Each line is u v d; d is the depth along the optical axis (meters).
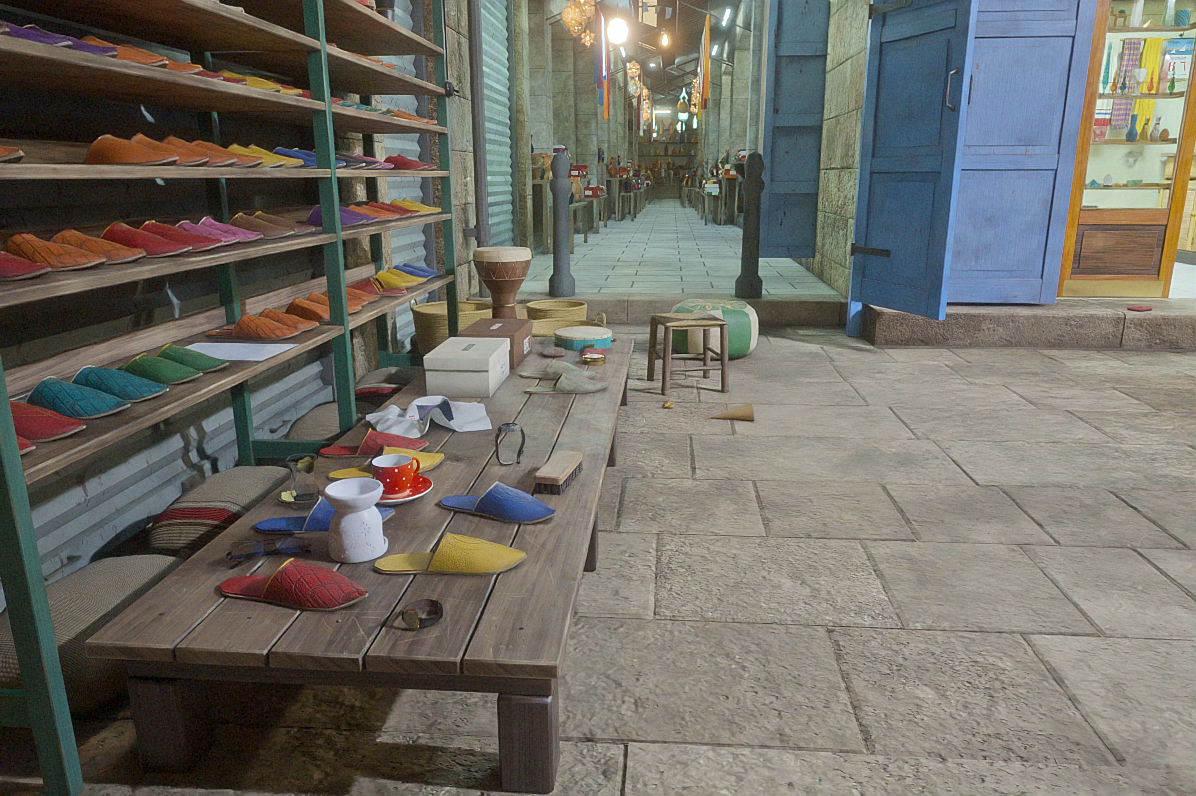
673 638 1.667
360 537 1.420
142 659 1.188
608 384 2.646
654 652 1.618
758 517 2.258
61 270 1.317
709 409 3.294
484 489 1.764
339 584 1.292
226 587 1.329
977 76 4.284
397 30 2.635
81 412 1.374
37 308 1.856
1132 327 4.357
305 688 1.508
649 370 3.732
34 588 1.153
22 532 1.129
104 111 2.064
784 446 2.843
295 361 3.130
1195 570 1.945
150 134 2.255
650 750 1.342
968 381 3.745
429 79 4.588
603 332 3.215
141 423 1.384
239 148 1.964
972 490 2.441
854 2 5.153
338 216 2.184
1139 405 3.330
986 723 1.406
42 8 1.542
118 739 1.373
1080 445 2.843
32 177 1.139
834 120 5.722
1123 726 1.397
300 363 3.195
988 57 4.257
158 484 2.307
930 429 3.027
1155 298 4.853
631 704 1.459
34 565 1.152
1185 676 1.535
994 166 4.384
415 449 1.988
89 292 2.013
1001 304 4.649
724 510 2.301
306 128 3.141
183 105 1.932
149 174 1.393
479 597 1.312
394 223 2.642
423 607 1.282
